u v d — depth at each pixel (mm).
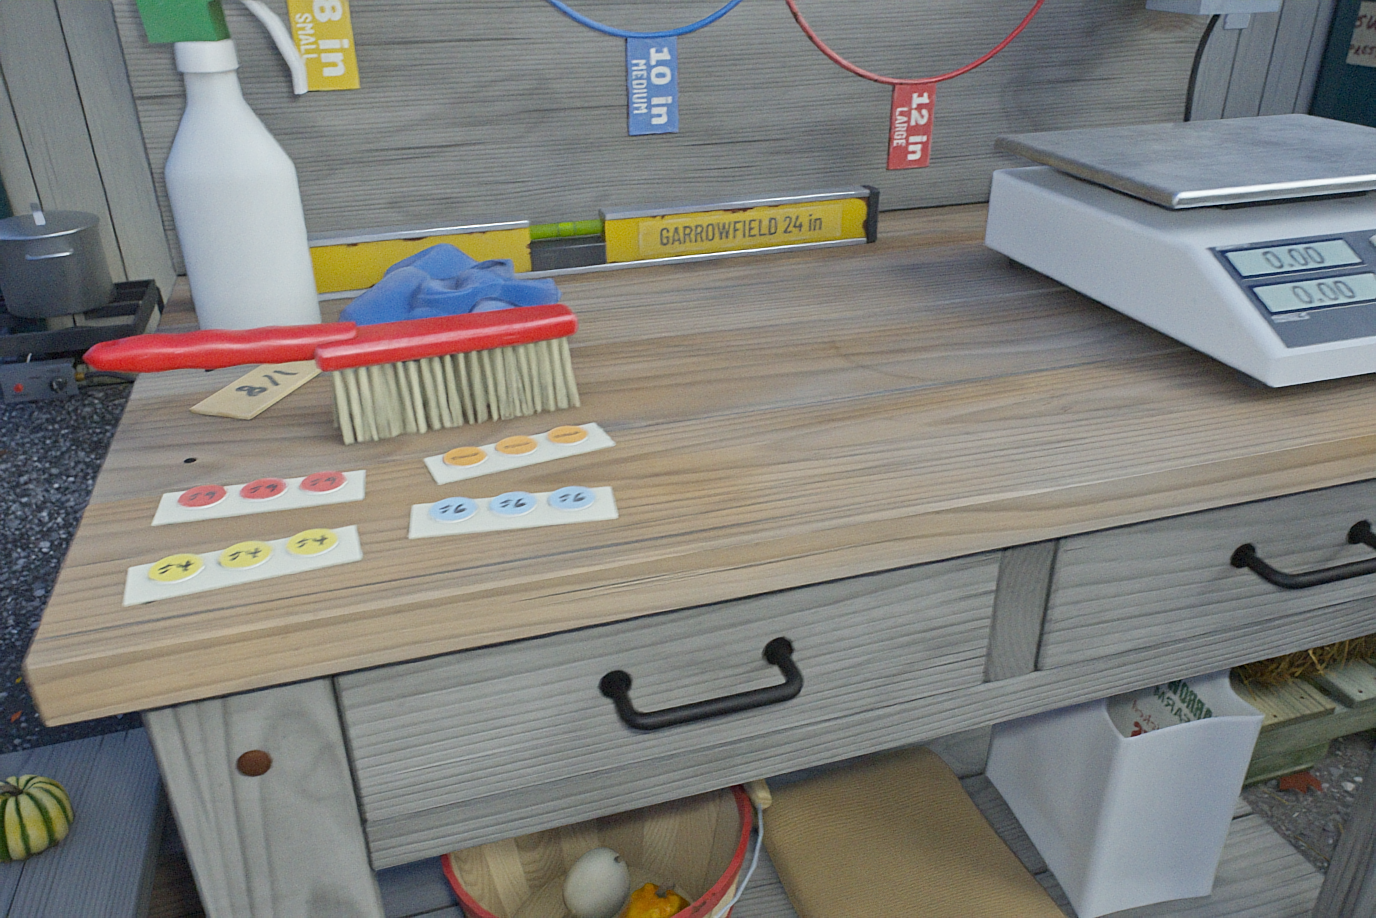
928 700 695
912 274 939
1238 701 1024
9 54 2496
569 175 1015
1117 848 1045
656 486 594
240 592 504
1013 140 891
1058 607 689
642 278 936
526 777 617
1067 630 701
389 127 948
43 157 2608
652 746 636
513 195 1007
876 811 1185
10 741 1654
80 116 2594
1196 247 725
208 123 714
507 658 576
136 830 1189
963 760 1284
